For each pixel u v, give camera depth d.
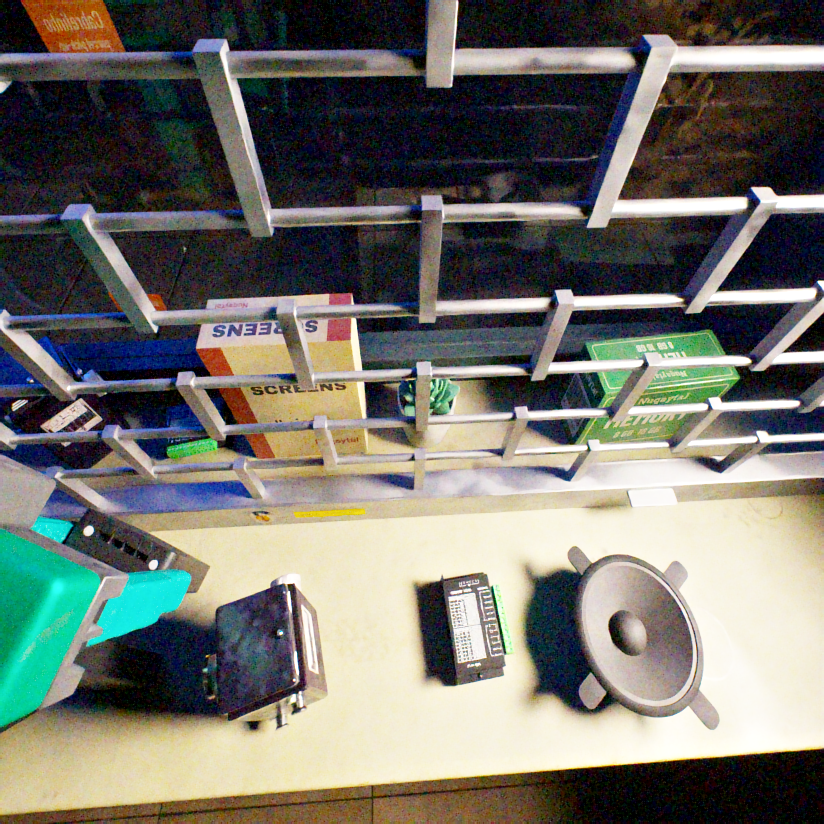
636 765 0.865
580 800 0.837
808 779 0.856
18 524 0.178
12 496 0.171
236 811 0.821
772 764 0.869
